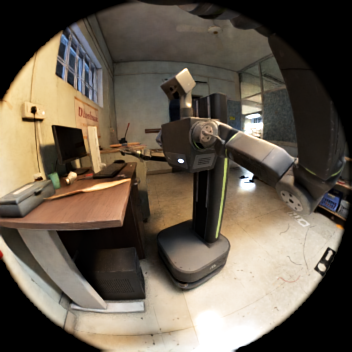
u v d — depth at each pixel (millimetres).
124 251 640
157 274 826
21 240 369
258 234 1097
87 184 567
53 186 461
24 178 460
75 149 780
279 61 62
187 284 646
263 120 2597
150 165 3375
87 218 298
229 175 3035
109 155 1162
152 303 611
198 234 871
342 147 71
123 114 2866
